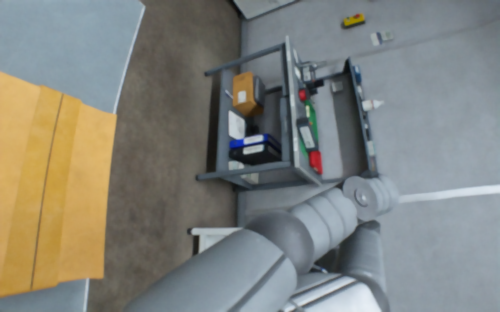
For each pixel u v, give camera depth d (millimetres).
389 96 1824
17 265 178
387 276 1488
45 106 217
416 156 1613
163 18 1670
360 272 65
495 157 1361
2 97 185
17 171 189
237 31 2793
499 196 1299
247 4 2638
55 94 227
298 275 60
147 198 1356
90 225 243
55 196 215
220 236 1648
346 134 1916
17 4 283
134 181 1295
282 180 2073
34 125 206
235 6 2861
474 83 1530
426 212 1484
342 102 2008
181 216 1574
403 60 1839
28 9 294
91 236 241
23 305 247
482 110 1464
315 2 2469
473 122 1475
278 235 61
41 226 199
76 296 300
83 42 364
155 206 1398
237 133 1994
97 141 266
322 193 79
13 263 176
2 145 182
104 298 1013
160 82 1578
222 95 1881
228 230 1451
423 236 1452
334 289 54
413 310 1352
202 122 1937
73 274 216
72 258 219
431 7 1830
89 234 240
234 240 59
